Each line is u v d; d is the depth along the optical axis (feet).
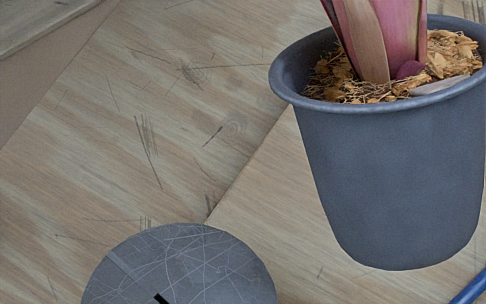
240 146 2.813
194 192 2.767
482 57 1.784
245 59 2.927
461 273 2.465
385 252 1.808
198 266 2.037
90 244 2.730
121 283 2.036
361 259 1.848
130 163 2.821
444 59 1.776
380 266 1.837
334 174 1.766
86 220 2.761
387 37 1.702
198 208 2.747
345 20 1.718
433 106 1.665
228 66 2.922
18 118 2.912
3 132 2.898
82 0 3.024
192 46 2.961
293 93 1.720
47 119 2.903
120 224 2.747
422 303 2.443
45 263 2.719
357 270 2.493
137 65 2.951
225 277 2.023
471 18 2.763
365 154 1.708
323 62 1.894
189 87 2.905
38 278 2.702
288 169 2.623
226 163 2.795
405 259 1.808
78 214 2.770
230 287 2.013
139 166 2.814
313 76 1.882
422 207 1.749
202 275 2.029
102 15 3.034
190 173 2.792
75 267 2.706
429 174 1.721
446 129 1.694
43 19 3.009
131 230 2.737
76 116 2.898
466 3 2.784
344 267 2.499
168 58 2.951
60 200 2.793
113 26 3.015
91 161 2.834
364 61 1.731
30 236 2.755
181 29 2.989
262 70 2.906
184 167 2.801
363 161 1.716
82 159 2.839
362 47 1.715
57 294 2.679
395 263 1.818
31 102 2.931
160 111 2.881
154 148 2.834
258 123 2.837
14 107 2.929
